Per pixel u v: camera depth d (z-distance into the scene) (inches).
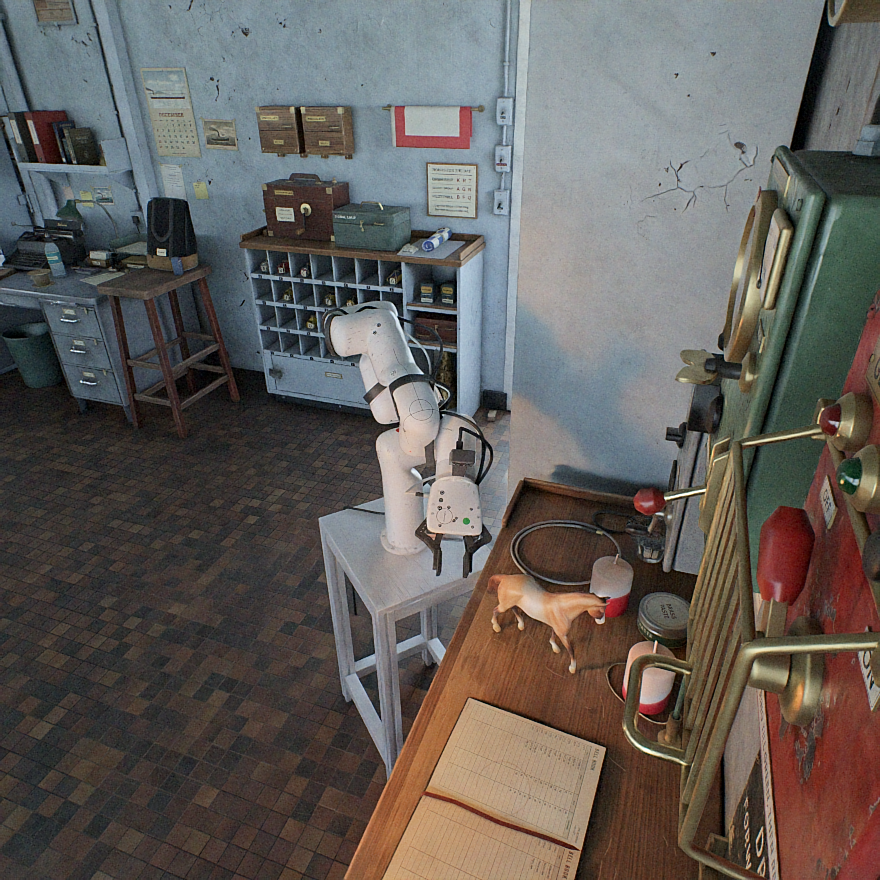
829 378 17.43
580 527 53.12
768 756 13.88
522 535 52.36
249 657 86.65
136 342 140.99
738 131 44.15
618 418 57.57
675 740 36.35
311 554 104.63
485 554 61.36
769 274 17.03
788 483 19.25
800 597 13.73
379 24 117.26
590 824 32.65
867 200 15.30
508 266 130.84
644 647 37.99
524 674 40.80
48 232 148.82
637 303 52.11
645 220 48.90
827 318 16.73
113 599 96.37
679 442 39.84
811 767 11.18
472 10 111.12
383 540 62.73
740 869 11.42
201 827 67.44
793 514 12.48
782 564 12.32
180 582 99.35
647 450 58.12
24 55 145.78
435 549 44.38
